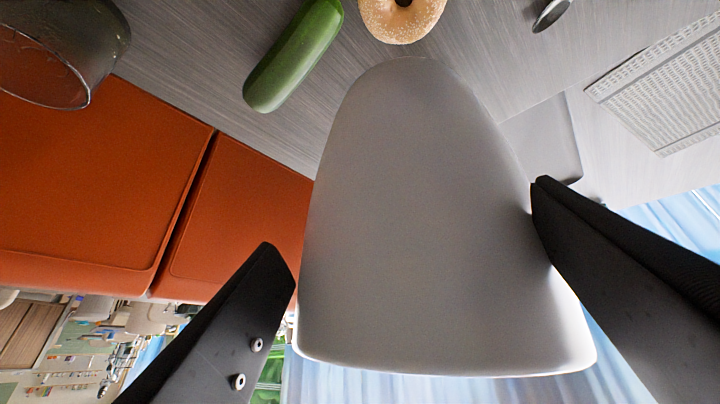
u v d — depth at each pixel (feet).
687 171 2.427
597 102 1.696
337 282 0.189
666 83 1.589
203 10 0.825
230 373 0.169
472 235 0.174
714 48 1.410
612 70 1.511
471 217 0.180
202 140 3.538
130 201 2.651
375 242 0.185
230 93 1.084
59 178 2.323
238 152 3.915
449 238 0.173
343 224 0.208
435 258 0.167
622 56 1.002
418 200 0.189
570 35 0.928
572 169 2.228
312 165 1.507
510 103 1.175
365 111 0.266
